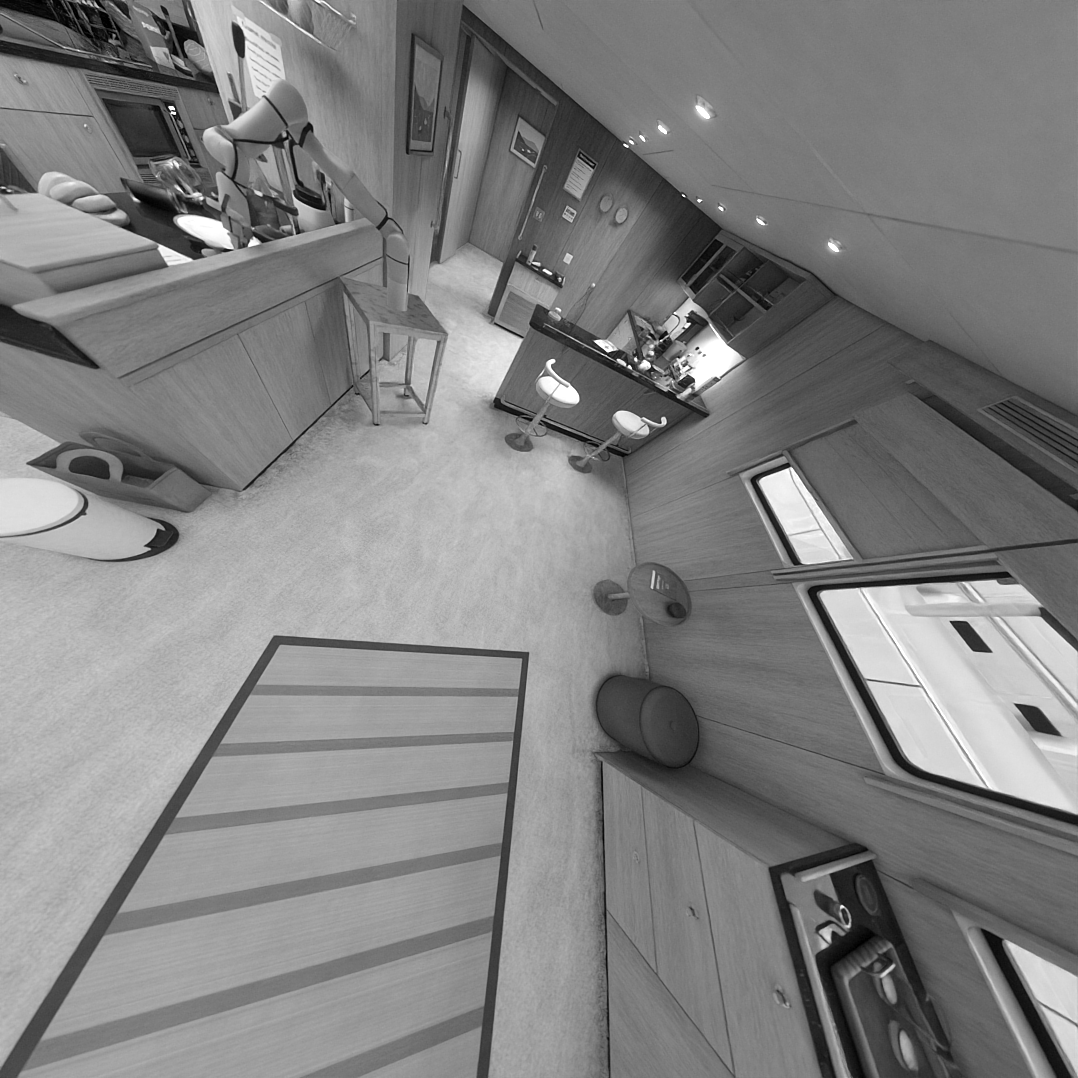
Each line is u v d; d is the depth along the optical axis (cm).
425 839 106.5
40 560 103.5
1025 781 219.4
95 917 75.1
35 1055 64.4
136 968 73.7
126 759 89.4
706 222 271.9
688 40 55.8
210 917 81.4
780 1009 68.5
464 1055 86.6
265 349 116.1
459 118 280.6
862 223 71.8
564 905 113.0
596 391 237.4
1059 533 81.3
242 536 132.9
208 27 108.3
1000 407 96.3
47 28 136.8
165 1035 71.0
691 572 187.2
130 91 155.2
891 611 286.8
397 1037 83.6
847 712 106.3
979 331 79.6
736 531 171.2
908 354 124.1
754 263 241.6
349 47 109.2
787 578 136.3
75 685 92.6
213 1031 73.6
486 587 170.3
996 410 96.9
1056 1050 65.2
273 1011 78.1
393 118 123.4
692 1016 80.5
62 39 137.2
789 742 116.6
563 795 131.9
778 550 147.7
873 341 146.7
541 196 267.2
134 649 101.7
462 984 93.1
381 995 86.1
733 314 237.2
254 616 119.8
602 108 170.3
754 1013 71.5
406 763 115.2
